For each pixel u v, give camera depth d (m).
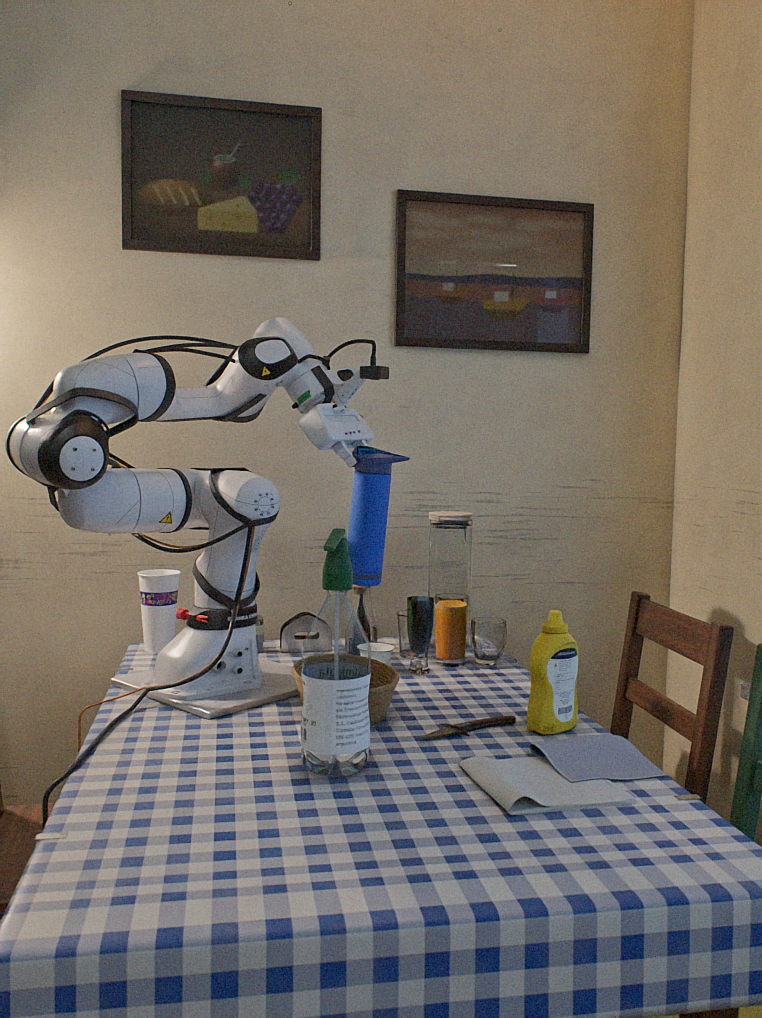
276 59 1.999
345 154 2.044
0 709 1.991
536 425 2.183
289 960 0.812
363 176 2.056
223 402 1.626
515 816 1.076
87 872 0.918
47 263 1.939
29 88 1.905
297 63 2.008
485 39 2.086
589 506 2.226
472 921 0.845
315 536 2.099
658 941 0.879
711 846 1.004
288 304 2.045
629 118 2.169
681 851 0.990
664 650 2.297
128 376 1.394
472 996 0.846
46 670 2.004
